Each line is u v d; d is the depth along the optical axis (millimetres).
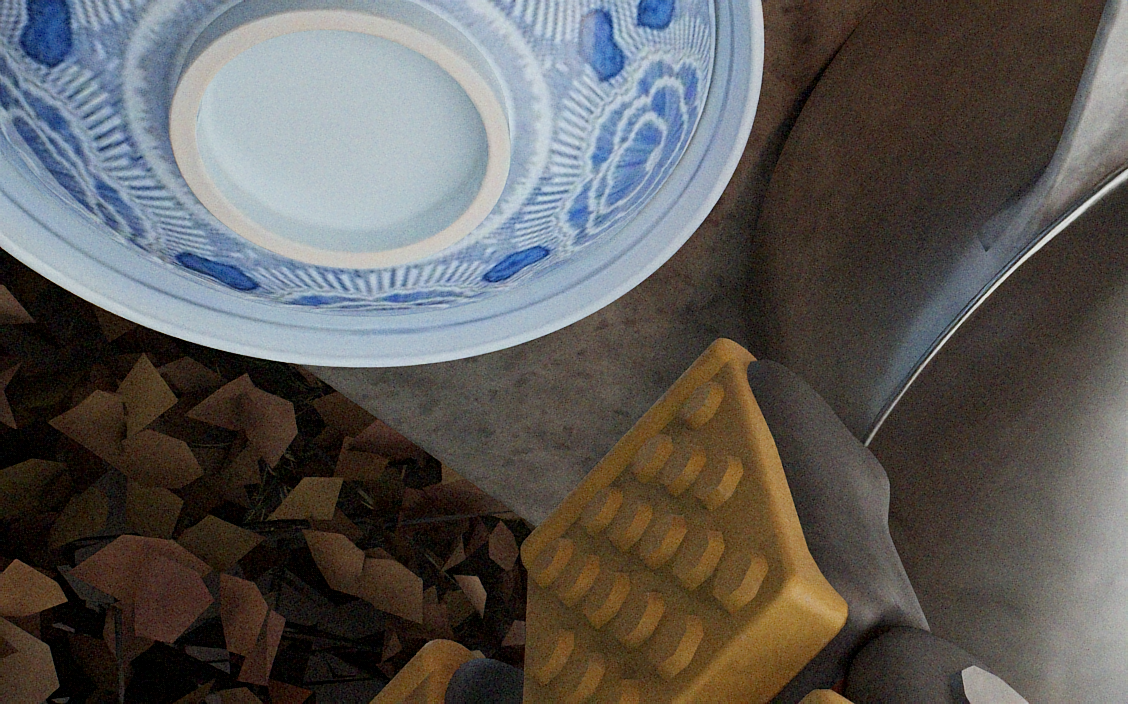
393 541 606
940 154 205
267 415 541
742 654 53
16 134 158
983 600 183
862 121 232
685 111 192
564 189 178
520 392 300
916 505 183
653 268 208
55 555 601
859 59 244
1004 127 196
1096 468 171
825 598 54
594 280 210
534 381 299
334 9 145
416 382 289
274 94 154
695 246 288
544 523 74
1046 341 171
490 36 160
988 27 215
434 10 155
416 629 555
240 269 171
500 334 209
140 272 187
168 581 439
